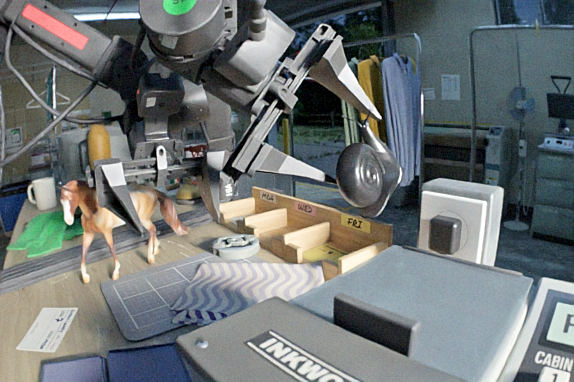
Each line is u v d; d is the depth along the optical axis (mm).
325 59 278
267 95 290
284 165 289
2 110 290
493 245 375
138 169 358
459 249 374
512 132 3249
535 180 2868
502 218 3428
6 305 329
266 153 271
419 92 1815
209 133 647
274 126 6559
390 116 1801
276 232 627
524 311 155
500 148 2926
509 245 2696
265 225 632
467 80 3524
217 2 206
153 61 375
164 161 353
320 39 300
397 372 115
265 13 170
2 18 269
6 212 2837
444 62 3686
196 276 457
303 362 125
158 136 361
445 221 361
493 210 351
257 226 621
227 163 291
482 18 3168
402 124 1869
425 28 3750
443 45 3636
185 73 276
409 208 4023
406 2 3837
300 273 457
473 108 1595
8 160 299
